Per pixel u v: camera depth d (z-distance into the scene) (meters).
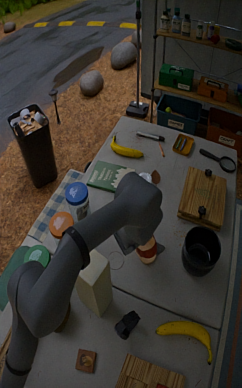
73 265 0.280
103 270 0.486
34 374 0.521
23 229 1.693
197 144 1.056
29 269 0.289
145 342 0.572
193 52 1.939
